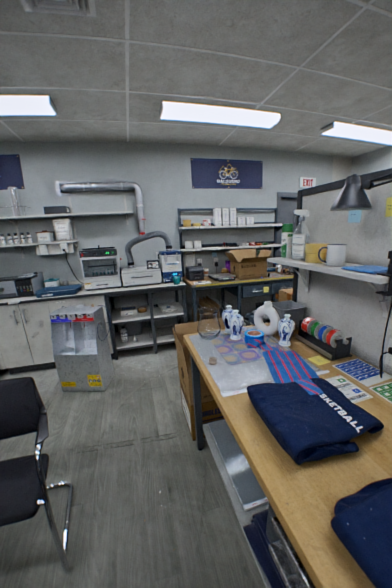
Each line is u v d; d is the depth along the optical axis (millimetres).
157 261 3139
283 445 667
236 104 2263
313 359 1213
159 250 3585
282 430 673
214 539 1223
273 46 1491
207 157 3419
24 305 2694
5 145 2737
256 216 3853
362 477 609
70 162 2982
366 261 1121
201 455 1747
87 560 1130
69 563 1114
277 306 1678
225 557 1141
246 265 3298
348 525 449
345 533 443
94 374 2474
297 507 550
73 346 2616
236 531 1256
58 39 1324
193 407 1795
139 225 3310
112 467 1664
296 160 3785
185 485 1528
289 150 3676
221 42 1451
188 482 1547
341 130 2732
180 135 2979
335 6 1168
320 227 1378
